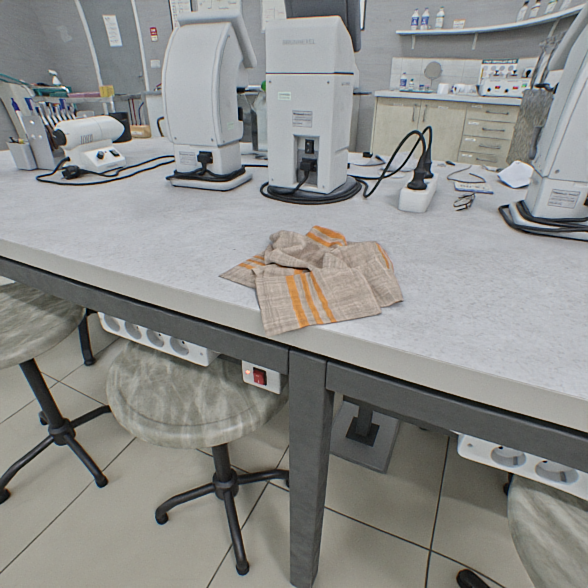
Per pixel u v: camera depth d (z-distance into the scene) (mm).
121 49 4863
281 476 982
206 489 918
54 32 5204
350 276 439
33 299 905
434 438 1171
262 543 895
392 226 666
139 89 5047
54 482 1017
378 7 3464
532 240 617
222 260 540
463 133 3191
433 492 1012
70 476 1034
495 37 3213
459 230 651
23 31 5105
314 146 758
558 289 473
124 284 510
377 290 450
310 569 715
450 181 952
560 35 1894
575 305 439
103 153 1001
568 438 336
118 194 831
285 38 665
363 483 1039
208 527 926
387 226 666
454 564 851
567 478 420
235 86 817
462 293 463
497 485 1024
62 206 760
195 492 914
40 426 1183
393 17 3452
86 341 1453
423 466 1085
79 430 1177
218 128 786
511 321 410
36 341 758
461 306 437
